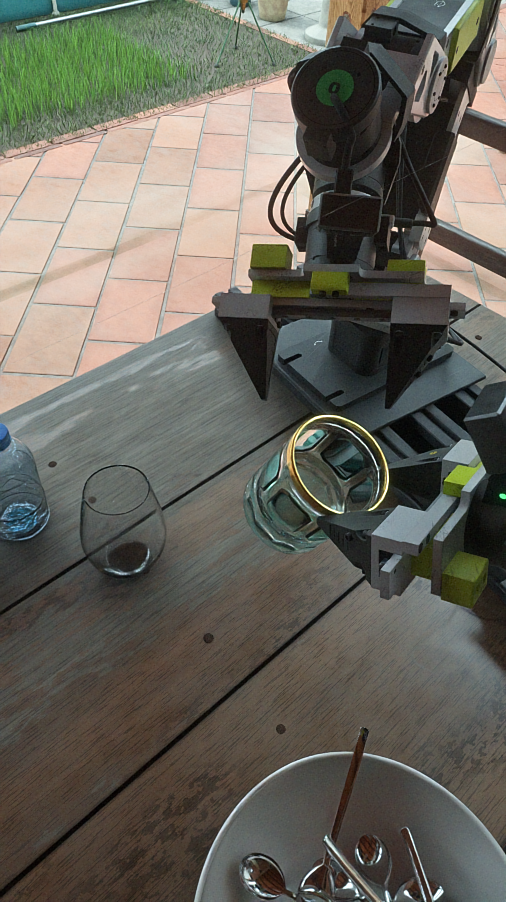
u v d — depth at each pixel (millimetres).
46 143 3205
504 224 2887
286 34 4402
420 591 741
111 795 594
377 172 551
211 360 988
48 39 4143
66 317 2335
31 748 616
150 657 678
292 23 4552
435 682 672
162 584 734
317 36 4272
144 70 3861
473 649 697
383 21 554
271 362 577
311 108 475
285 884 521
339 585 742
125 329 2305
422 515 446
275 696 655
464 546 459
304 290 555
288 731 634
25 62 3624
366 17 2163
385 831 564
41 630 692
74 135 3261
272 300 560
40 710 639
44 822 577
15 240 2645
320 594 734
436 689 667
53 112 3405
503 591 728
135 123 3410
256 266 556
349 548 462
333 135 473
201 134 3369
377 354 868
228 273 2558
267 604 723
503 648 700
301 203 2942
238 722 637
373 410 863
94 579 735
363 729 556
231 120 3487
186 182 3026
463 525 449
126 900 542
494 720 649
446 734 638
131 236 2705
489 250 1510
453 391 894
